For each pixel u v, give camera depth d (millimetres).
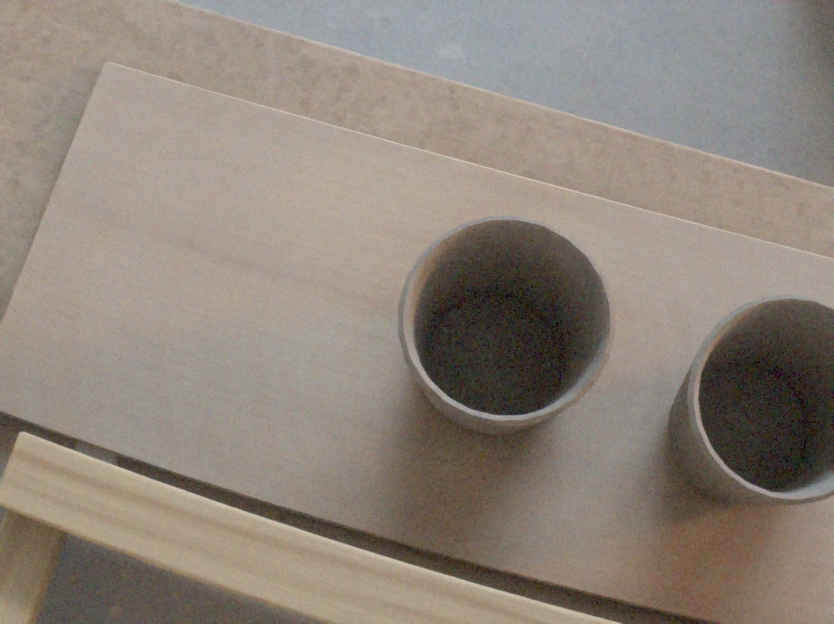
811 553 518
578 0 1532
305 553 455
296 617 517
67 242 580
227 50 629
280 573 451
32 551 472
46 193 599
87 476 466
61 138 610
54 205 587
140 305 568
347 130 602
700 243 578
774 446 534
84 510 461
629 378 553
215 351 559
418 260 489
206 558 454
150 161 596
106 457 544
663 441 541
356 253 578
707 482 491
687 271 573
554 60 1500
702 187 598
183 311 567
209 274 574
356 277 573
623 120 1468
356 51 1506
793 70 1492
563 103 1478
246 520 460
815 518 524
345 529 535
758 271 572
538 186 590
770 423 538
